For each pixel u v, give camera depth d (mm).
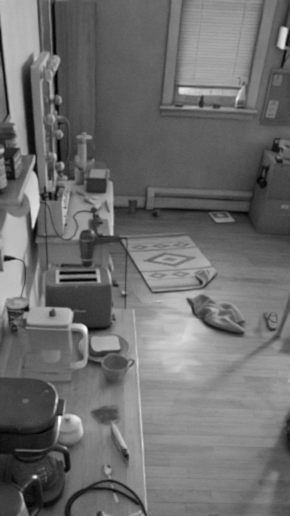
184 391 2918
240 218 4714
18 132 2107
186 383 2968
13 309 1681
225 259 4092
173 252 4136
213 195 4673
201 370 3056
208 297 3456
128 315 1863
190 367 3073
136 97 4053
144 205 4800
